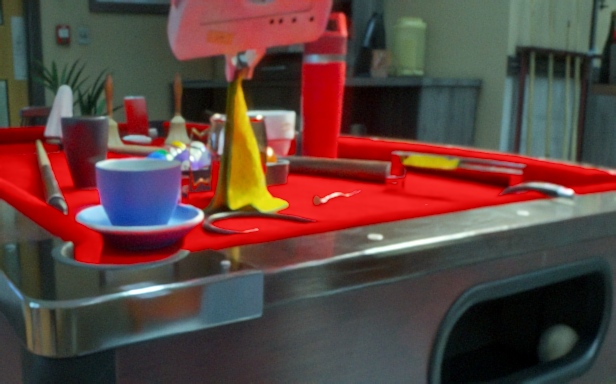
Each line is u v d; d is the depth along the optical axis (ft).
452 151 3.607
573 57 9.067
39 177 4.041
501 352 2.552
